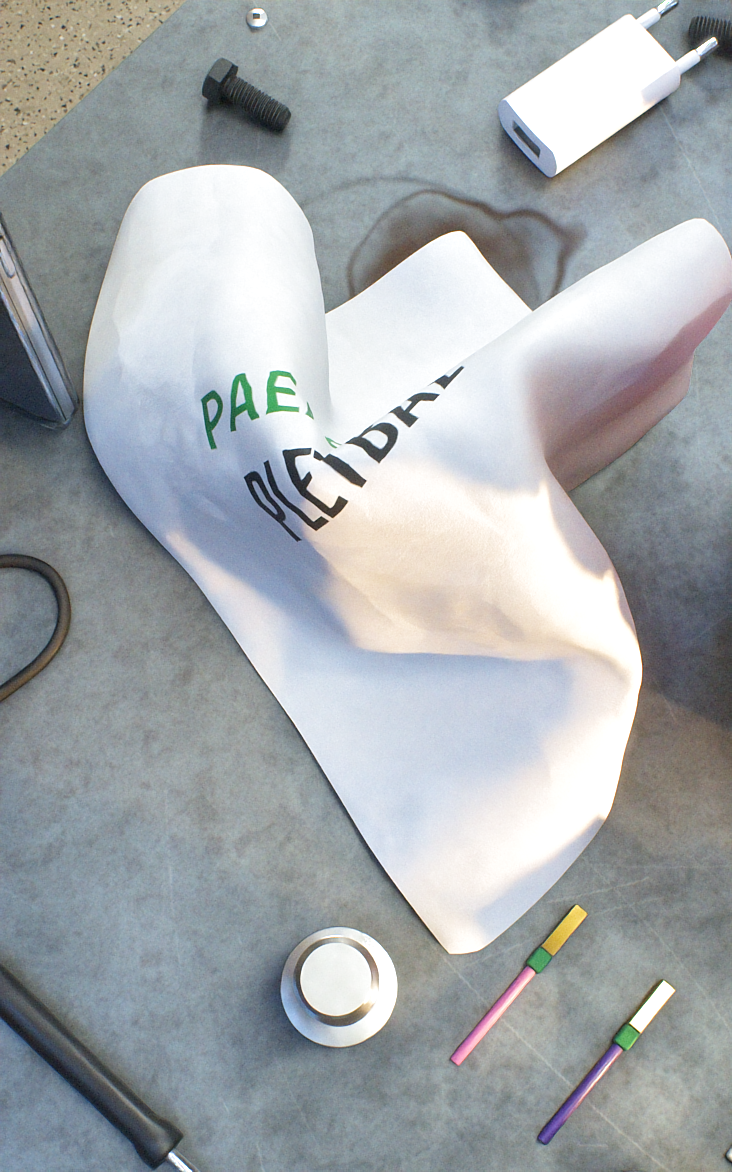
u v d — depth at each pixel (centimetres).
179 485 42.7
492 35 50.7
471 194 49.2
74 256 48.7
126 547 46.1
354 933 41.2
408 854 42.9
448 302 47.1
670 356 38.8
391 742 43.8
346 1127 41.8
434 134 49.7
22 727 44.7
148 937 43.2
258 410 39.2
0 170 150.7
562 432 40.4
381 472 37.3
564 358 37.0
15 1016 41.6
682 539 46.1
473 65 50.4
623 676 41.6
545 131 48.0
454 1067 42.2
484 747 42.6
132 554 46.1
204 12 51.0
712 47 49.4
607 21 50.8
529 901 43.0
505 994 42.4
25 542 46.2
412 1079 42.1
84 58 153.9
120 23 155.0
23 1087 42.1
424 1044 42.4
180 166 49.5
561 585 39.0
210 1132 41.8
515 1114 41.9
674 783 44.2
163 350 42.7
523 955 43.0
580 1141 41.7
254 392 39.4
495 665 43.0
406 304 47.5
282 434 38.5
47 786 44.3
